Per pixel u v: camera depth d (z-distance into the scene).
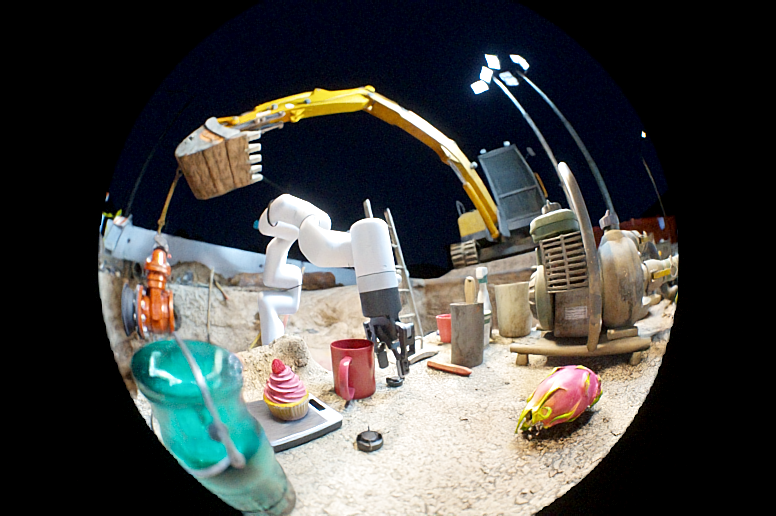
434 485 0.070
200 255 2.541
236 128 0.963
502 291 0.561
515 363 0.314
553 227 0.284
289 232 0.571
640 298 0.085
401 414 0.208
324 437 0.145
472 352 0.358
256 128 1.185
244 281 2.712
